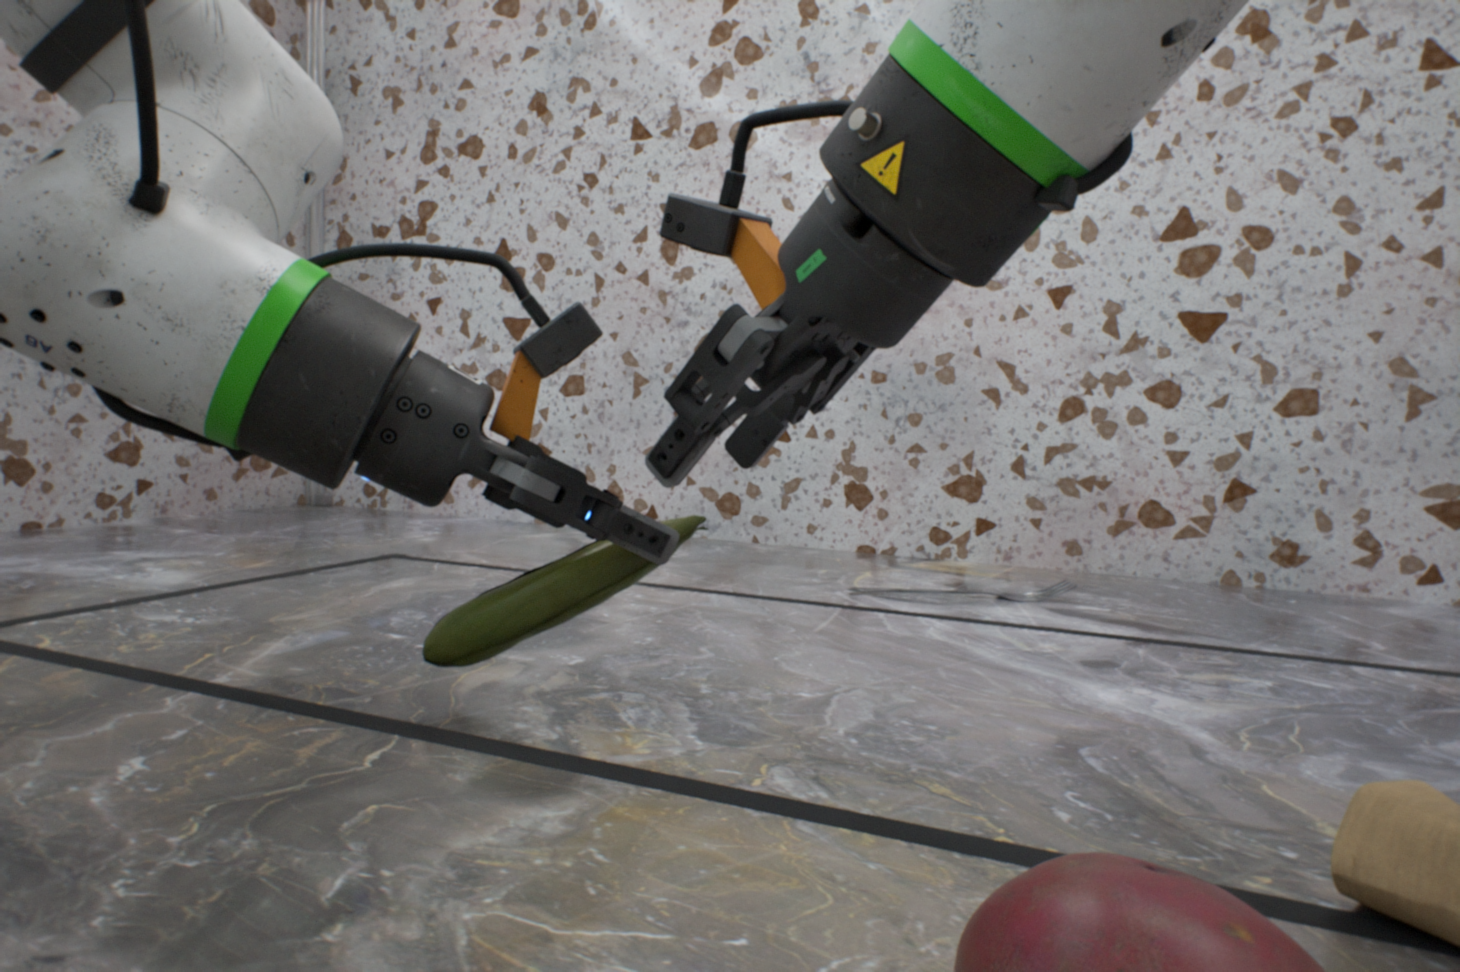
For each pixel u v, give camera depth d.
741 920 0.299
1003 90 0.362
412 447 0.479
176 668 0.554
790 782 0.413
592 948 0.280
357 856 0.332
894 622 0.751
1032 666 0.628
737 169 0.486
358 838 0.346
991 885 0.327
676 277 1.219
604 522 0.502
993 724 0.503
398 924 0.289
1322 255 0.947
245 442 0.467
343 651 0.605
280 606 0.730
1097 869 0.192
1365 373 0.939
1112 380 1.027
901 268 0.415
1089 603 0.863
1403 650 0.715
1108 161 0.390
